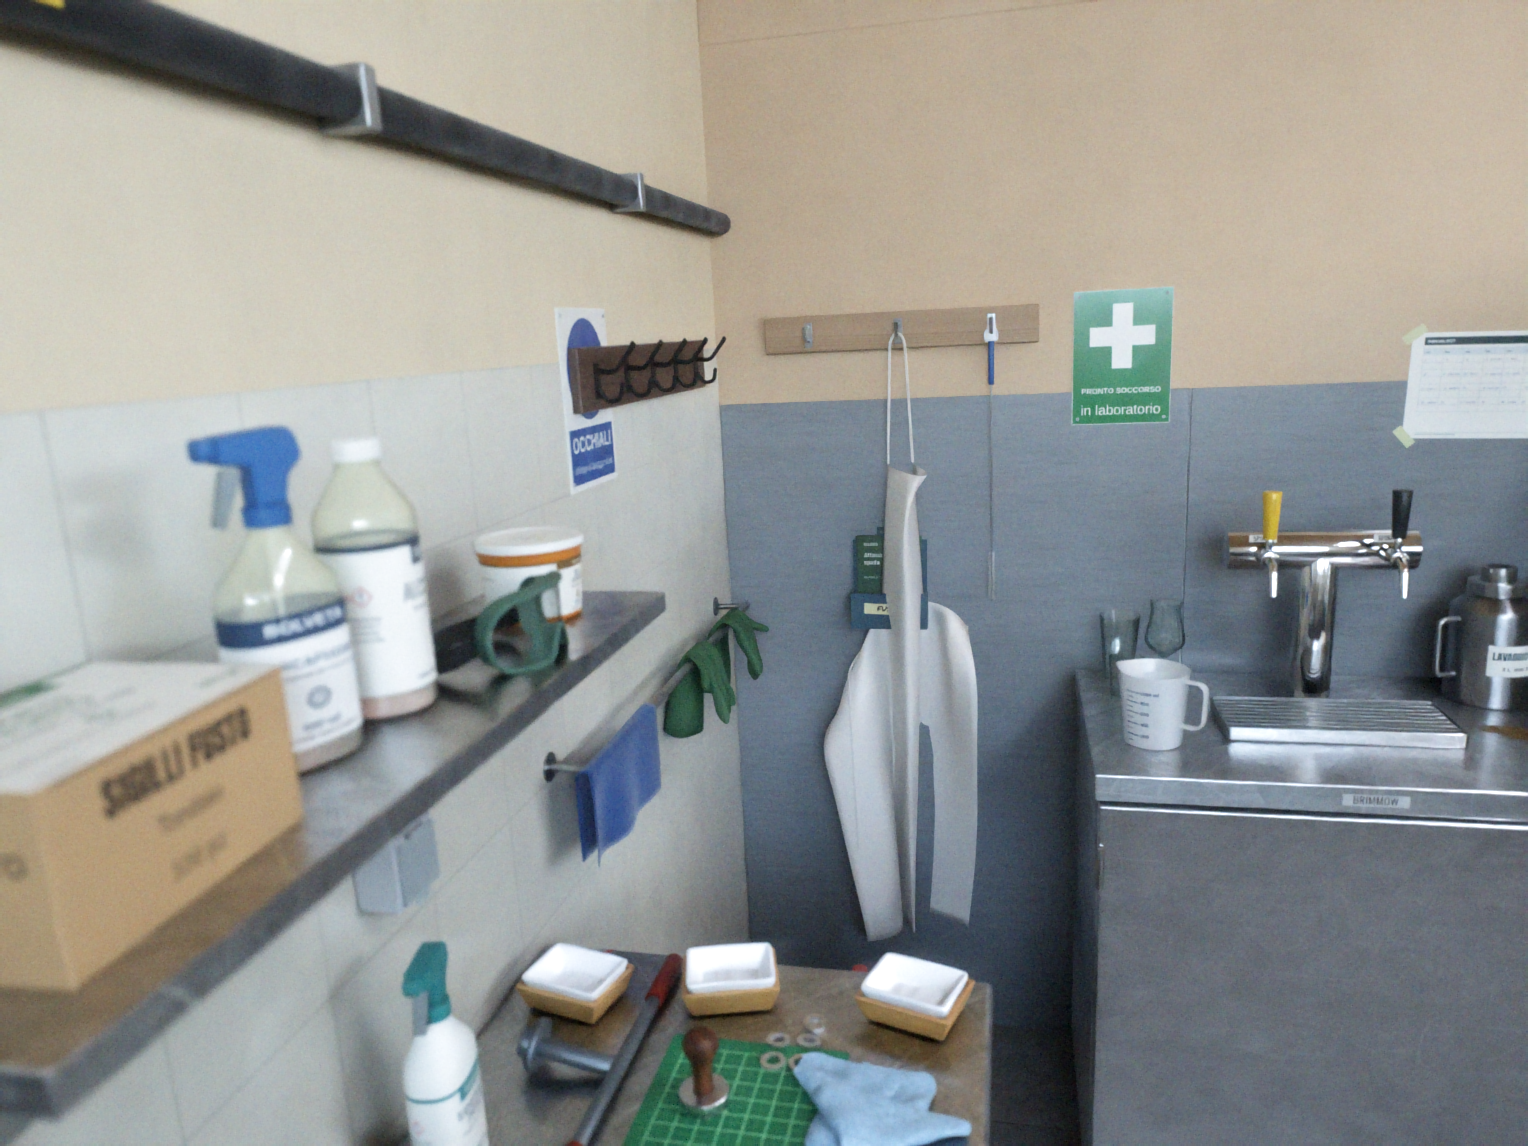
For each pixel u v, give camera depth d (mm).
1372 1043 1842
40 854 522
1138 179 2179
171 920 604
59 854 530
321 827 713
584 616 1226
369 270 1128
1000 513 2393
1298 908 1818
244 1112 947
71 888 537
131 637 824
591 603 1286
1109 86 2152
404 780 784
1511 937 1750
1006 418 2344
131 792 577
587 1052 1257
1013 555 2408
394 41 1173
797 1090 1216
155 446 847
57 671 760
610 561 1810
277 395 987
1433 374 2137
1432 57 2019
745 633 2260
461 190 1317
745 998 1351
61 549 763
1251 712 2034
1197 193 2160
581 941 1691
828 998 1386
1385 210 2093
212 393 907
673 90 2140
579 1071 1271
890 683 2513
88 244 785
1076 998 2428
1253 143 2118
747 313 2419
